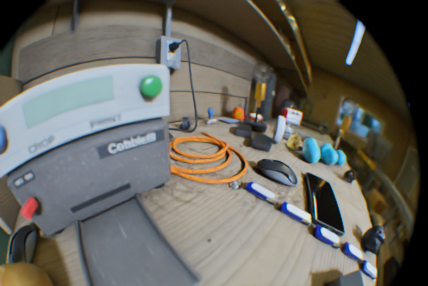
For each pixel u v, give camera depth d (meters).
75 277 0.071
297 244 0.112
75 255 0.091
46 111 0.053
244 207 0.167
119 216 0.132
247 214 0.157
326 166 0.292
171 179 0.213
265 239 0.125
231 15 0.274
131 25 0.217
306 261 0.092
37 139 0.056
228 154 0.289
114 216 0.132
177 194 0.185
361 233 0.087
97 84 0.073
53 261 0.073
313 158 0.269
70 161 0.087
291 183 0.196
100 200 0.125
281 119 0.337
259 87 0.420
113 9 0.139
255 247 0.118
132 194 0.154
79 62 0.201
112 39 0.219
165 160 0.164
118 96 0.091
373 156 0.831
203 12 0.278
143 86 0.093
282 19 0.345
